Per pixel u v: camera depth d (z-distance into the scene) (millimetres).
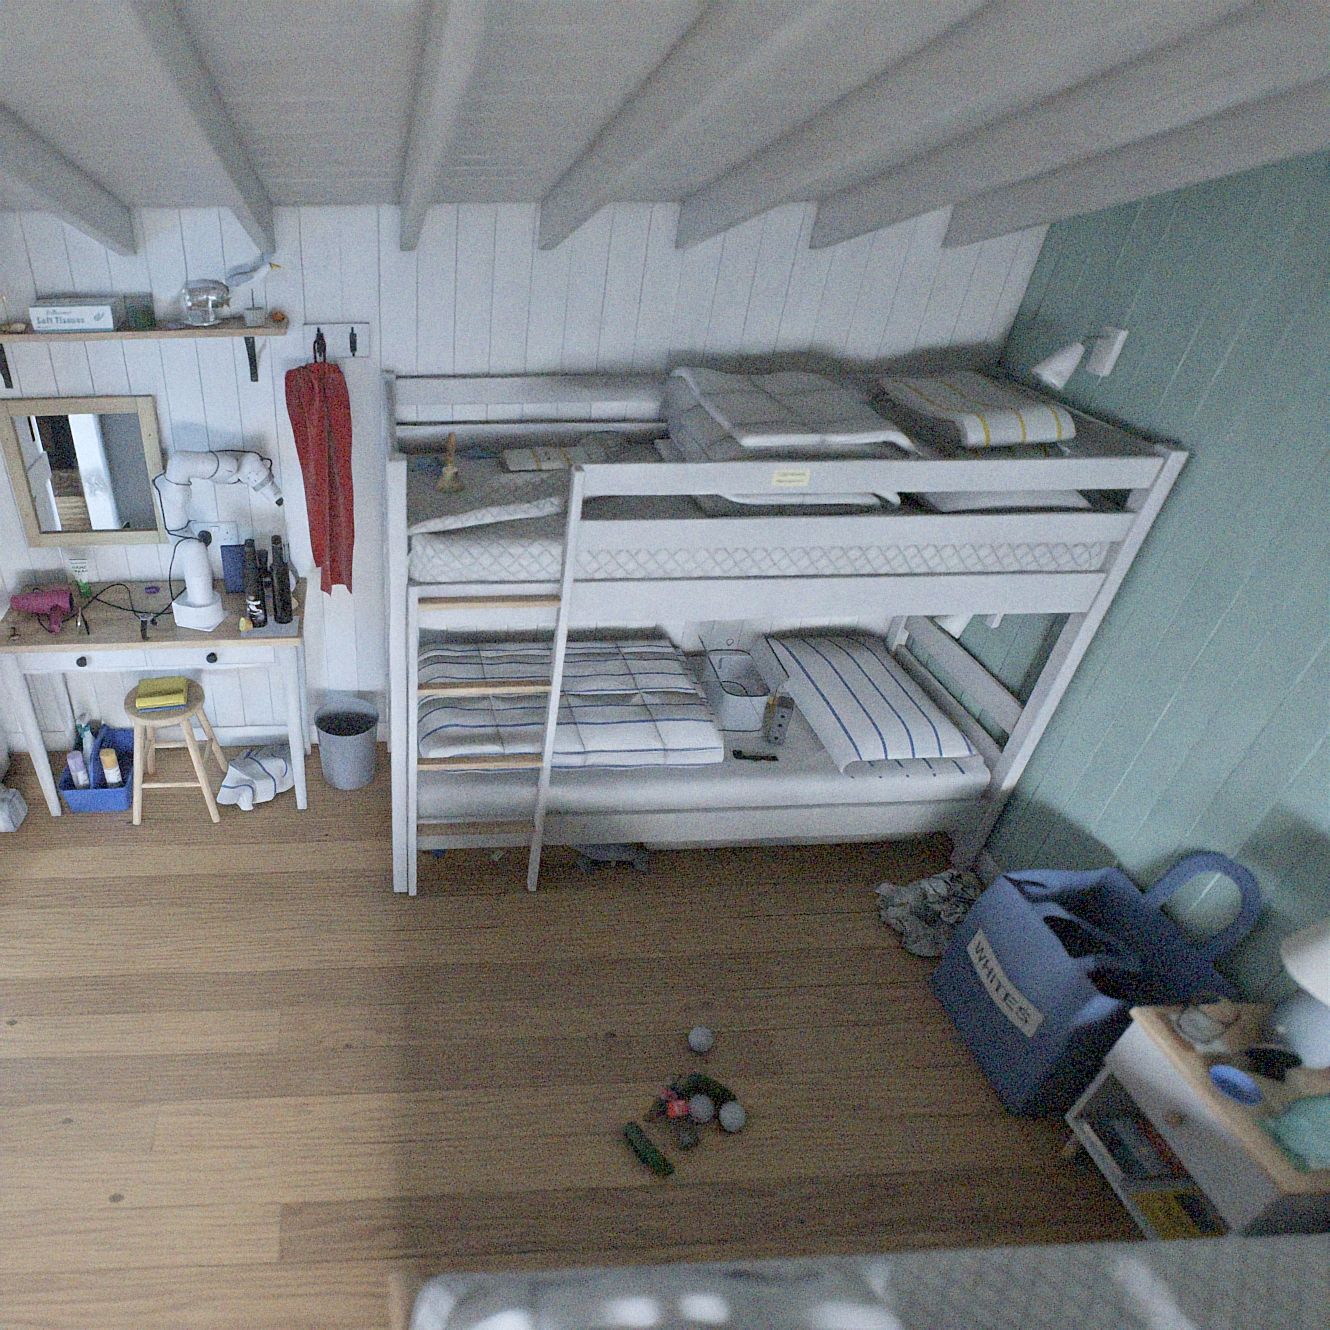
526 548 2230
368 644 3308
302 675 3277
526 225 2506
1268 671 1969
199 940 2749
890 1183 2122
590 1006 2543
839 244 2564
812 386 2462
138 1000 2567
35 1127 2251
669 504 2434
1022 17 1186
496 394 2736
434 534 2245
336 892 2910
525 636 3314
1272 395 1942
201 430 2814
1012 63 1206
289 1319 1896
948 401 2420
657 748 2729
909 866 2982
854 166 1654
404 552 2197
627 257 2565
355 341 2654
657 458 2732
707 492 2145
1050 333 2566
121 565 3078
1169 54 1402
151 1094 2326
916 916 2744
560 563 2249
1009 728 2718
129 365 2688
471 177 2188
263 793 3209
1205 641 2116
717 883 2928
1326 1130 1664
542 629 3299
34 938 2754
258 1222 2060
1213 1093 1726
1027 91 1614
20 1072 2378
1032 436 2221
